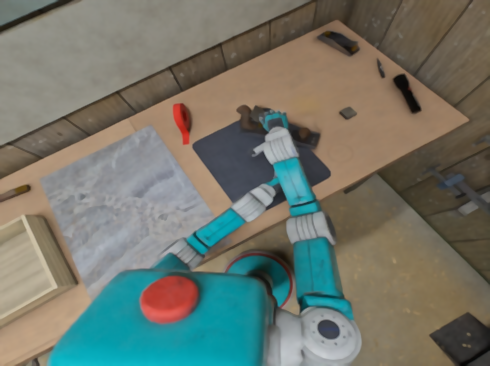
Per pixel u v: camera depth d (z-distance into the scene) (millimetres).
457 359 1288
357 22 1068
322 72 936
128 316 196
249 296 215
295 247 484
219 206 805
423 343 1327
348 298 1434
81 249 803
